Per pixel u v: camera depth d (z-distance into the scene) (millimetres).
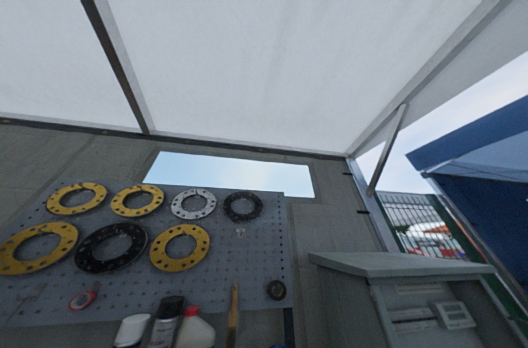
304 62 801
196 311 493
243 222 740
